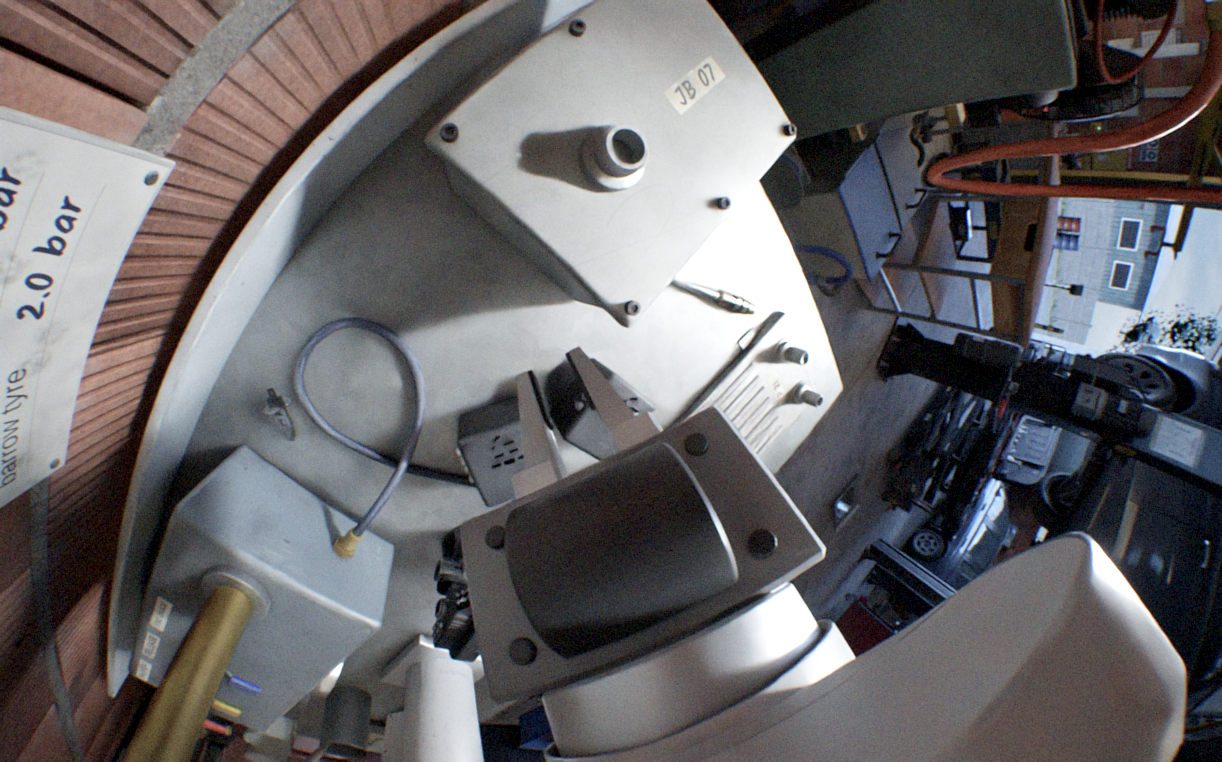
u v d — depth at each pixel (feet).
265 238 0.466
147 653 0.400
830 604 12.156
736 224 0.989
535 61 0.404
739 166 0.579
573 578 0.180
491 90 0.403
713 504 0.233
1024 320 2.675
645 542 0.182
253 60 0.244
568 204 0.507
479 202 0.605
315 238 0.623
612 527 0.190
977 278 2.922
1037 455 9.307
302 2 0.227
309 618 0.567
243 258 0.442
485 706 1.434
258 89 0.293
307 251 0.626
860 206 1.687
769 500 0.221
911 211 1.914
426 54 0.434
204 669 0.292
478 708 1.423
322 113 0.471
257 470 0.648
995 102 0.612
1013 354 3.872
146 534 0.532
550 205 0.498
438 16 0.467
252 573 0.488
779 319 1.135
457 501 0.976
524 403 0.437
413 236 0.710
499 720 6.494
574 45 0.410
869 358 6.417
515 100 0.420
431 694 0.959
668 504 0.190
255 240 0.442
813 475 6.979
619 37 0.423
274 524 0.595
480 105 0.407
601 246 0.549
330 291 0.677
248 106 0.302
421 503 0.937
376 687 1.137
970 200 3.086
